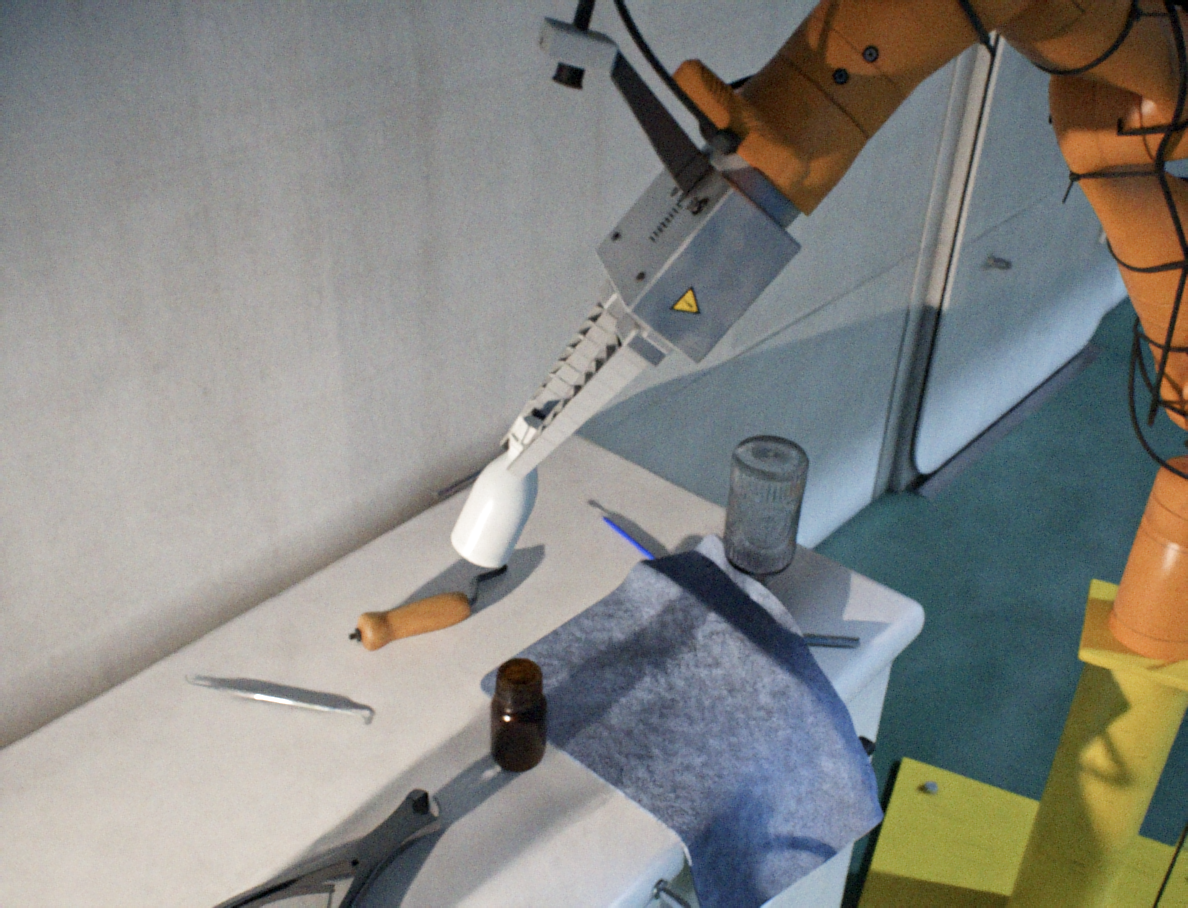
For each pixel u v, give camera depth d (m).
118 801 0.996
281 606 1.201
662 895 0.961
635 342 0.680
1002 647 2.116
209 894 0.926
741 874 1.032
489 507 0.742
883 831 1.758
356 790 1.013
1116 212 0.967
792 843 1.058
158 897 0.922
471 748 1.055
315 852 0.960
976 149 2.101
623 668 1.122
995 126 2.107
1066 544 2.372
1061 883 1.502
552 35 0.624
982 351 2.490
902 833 1.756
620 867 0.958
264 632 1.169
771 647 1.165
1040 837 1.510
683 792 1.017
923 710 1.981
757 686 1.112
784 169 0.613
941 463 2.561
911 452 2.454
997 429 2.713
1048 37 0.719
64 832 0.969
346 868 0.936
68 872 0.939
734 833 1.024
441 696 1.106
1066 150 0.911
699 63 0.635
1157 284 1.011
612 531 1.323
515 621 1.194
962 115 2.093
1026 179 2.311
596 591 1.237
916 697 2.005
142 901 0.919
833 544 2.343
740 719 1.088
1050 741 1.936
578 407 0.707
